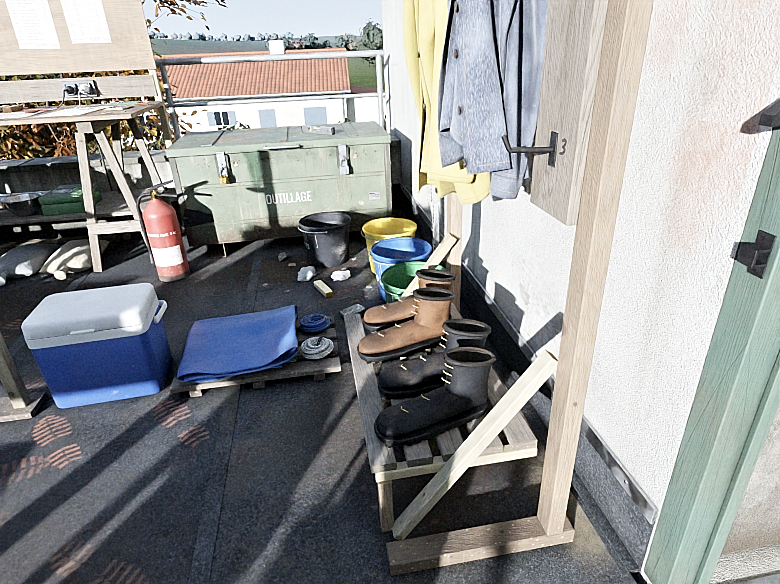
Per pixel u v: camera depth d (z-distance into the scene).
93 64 2.919
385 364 1.480
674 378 0.964
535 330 1.583
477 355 1.241
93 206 2.677
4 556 1.231
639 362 1.067
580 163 0.838
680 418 0.959
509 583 1.125
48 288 2.654
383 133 2.858
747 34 0.727
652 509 1.064
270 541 1.242
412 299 1.659
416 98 1.374
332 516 1.302
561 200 0.895
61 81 2.933
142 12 2.851
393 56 3.419
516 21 0.943
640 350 1.059
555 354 1.461
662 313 0.977
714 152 0.808
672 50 0.876
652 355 1.022
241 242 3.186
